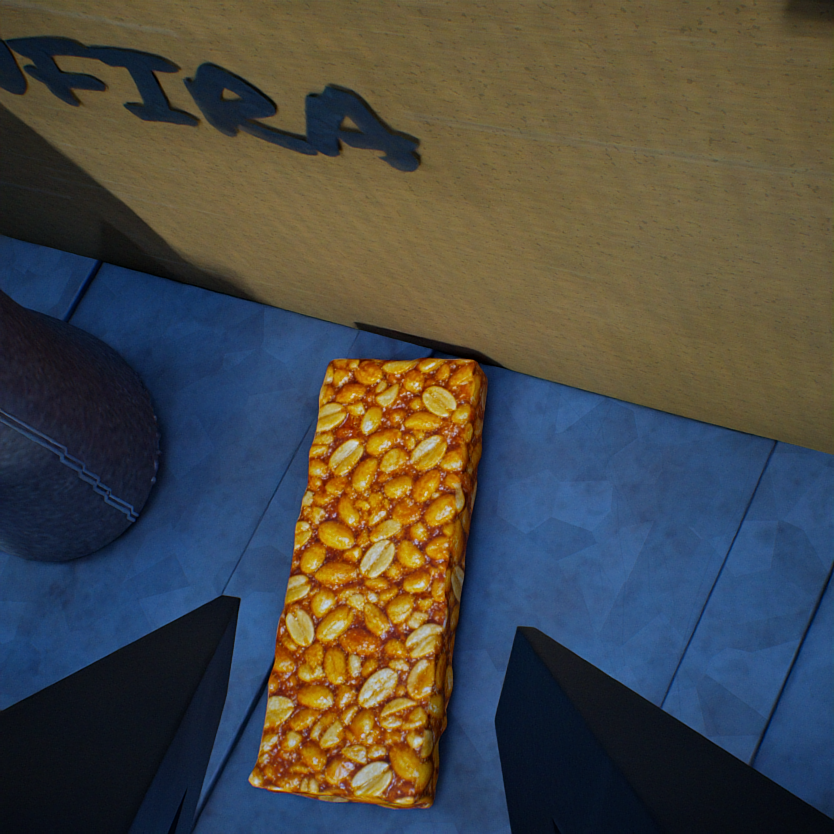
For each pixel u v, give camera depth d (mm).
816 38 180
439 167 262
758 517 334
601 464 356
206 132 290
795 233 235
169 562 387
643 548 344
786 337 276
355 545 351
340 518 356
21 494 358
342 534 354
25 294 439
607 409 362
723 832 84
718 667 324
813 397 301
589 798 96
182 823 101
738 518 339
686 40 191
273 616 367
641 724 99
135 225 379
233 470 392
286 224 328
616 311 298
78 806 76
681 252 258
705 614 329
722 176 225
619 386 346
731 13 181
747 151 214
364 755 329
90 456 364
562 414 365
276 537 376
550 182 250
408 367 367
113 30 258
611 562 345
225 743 357
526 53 209
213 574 381
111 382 386
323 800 340
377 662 337
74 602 392
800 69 188
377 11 213
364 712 333
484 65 217
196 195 333
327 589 349
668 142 220
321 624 346
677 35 190
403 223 298
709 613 329
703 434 350
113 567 393
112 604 388
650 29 191
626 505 350
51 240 434
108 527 384
